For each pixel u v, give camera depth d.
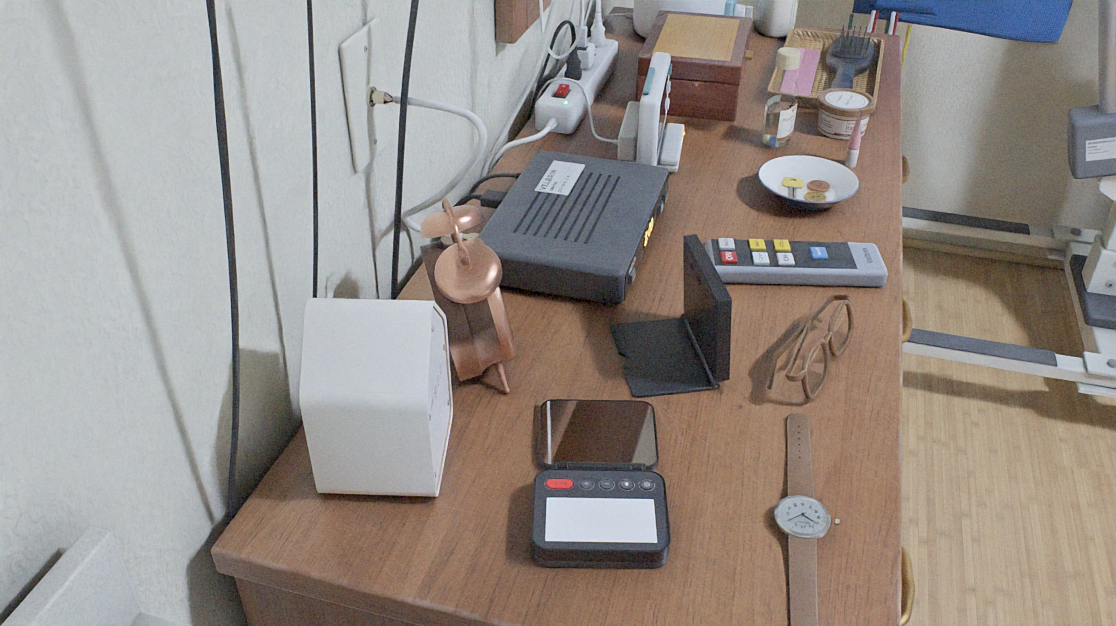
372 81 0.825
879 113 1.260
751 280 0.929
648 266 0.960
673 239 1.002
